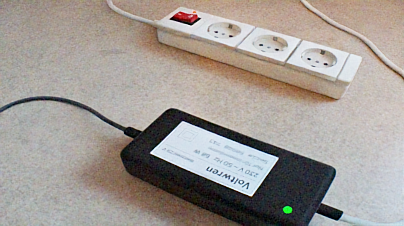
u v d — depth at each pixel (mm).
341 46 461
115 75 419
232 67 429
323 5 554
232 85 402
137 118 361
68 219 261
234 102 380
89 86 402
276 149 274
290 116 360
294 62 378
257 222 231
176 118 305
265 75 408
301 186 243
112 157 319
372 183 284
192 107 374
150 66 432
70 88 399
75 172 303
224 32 441
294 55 389
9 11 550
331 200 273
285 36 420
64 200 277
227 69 426
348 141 328
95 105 377
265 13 533
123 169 308
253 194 239
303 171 255
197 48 437
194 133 290
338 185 286
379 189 278
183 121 302
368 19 519
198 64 434
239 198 237
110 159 317
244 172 256
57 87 401
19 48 465
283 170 256
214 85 403
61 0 577
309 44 406
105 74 420
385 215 255
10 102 379
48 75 418
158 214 268
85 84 405
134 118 361
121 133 344
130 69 428
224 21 448
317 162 262
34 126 350
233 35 435
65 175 300
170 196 284
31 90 396
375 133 334
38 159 314
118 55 451
